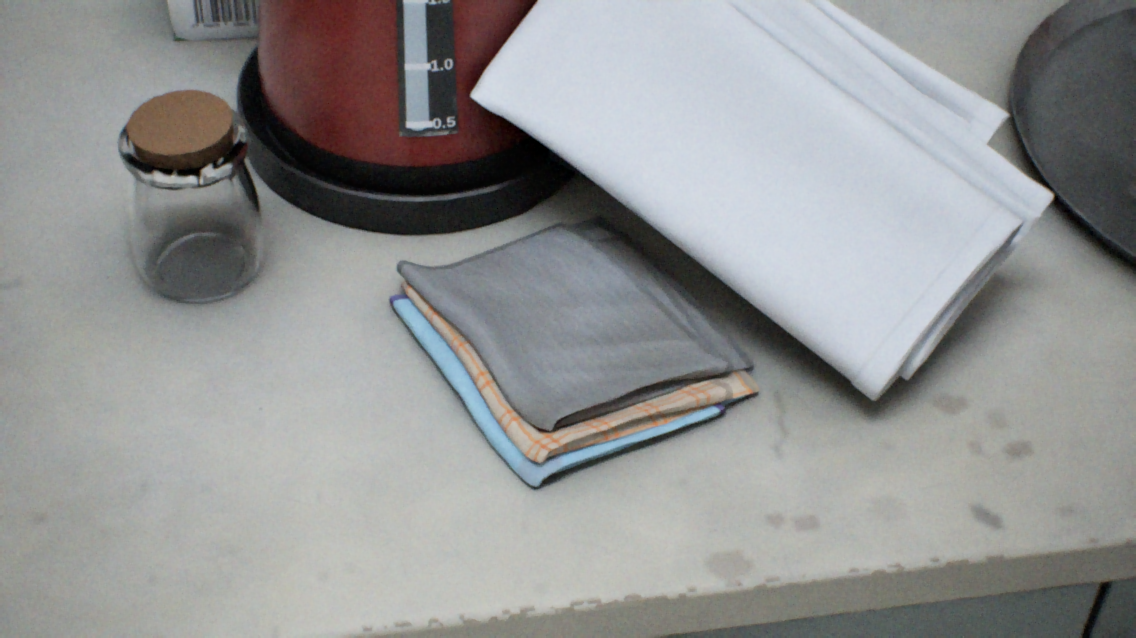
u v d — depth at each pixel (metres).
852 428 0.780
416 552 0.722
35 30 0.971
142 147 0.769
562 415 0.744
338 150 0.849
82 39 0.967
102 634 0.687
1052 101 0.953
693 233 0.781
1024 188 0.786
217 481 0.745
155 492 0.739
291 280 0.835
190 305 0.820
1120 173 0.911
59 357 0.793
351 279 0.837
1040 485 0.760
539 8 0.814
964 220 0.758
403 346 0.806
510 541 0.727
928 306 0.755
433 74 0.816
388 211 0.850
